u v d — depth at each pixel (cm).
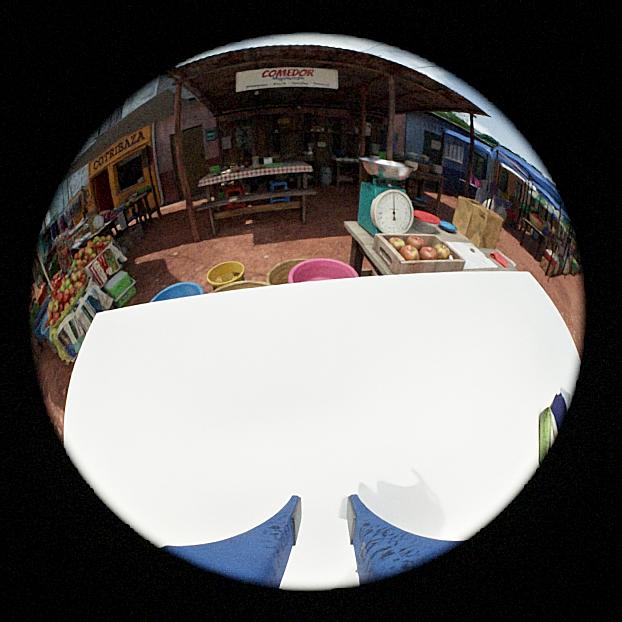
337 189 433.8
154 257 238.5
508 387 31.6
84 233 191.9
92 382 32.3
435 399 33.1
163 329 45.7
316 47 82.4
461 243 96.2
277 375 38.2
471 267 78.7
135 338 43.3
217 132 353.9
